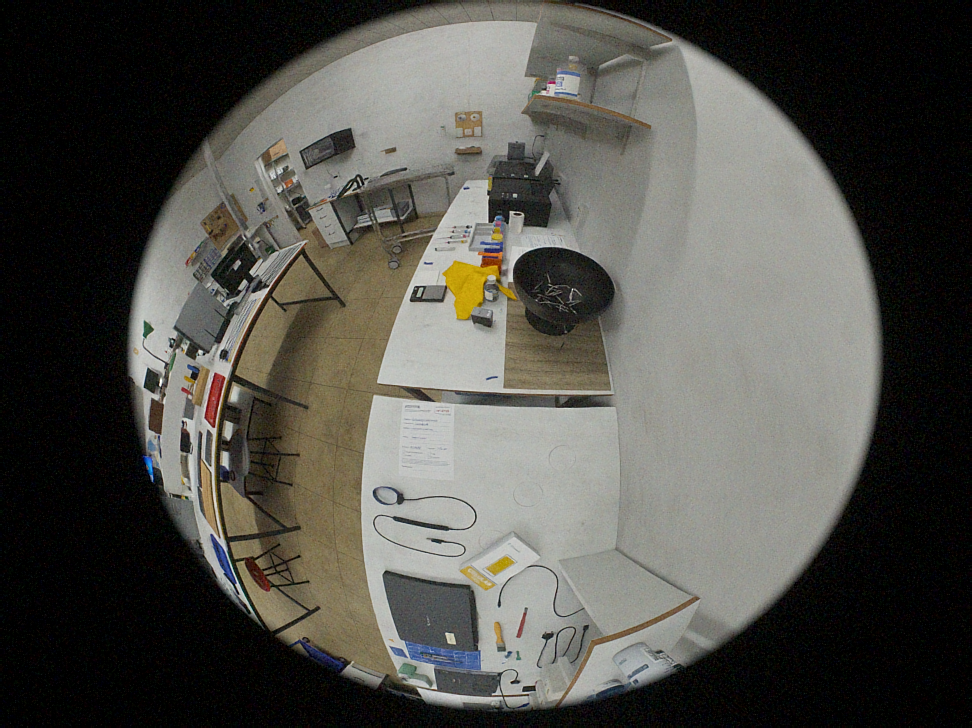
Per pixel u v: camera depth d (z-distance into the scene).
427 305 0.689
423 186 1.965
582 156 0.674
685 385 0.301
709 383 0.243
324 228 1.773
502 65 0.543
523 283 0.584
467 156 1.640
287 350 1.404
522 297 0.503
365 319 1.581
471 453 0.487
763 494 0.084
